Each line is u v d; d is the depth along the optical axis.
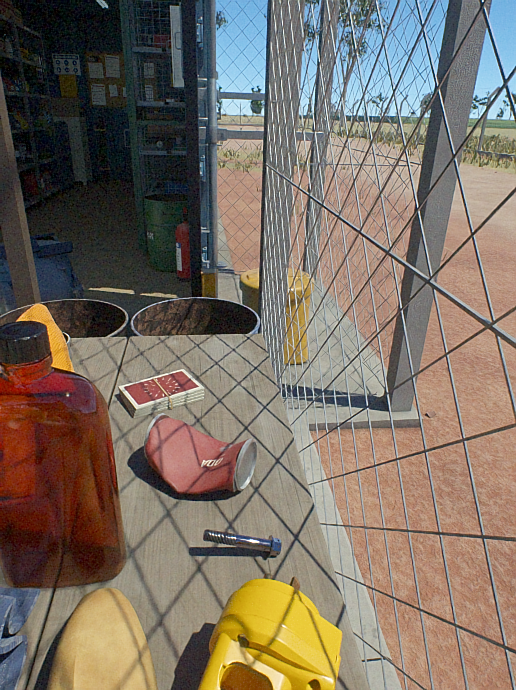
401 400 1.958
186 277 3.408
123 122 7.982
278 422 0.587
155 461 0.475
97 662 0.283
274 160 1.498
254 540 0.402
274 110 1.437
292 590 0.308
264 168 1.540
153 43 3.380
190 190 1.679
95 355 0.734
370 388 2.147
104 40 7.447
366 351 2.486
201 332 1.694
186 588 0.379
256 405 0.620
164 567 0.396
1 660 0.321
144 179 4.464
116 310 1.553
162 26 7.438
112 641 0.293
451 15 1.430
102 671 0.278
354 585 1.158
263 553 0.411
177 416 0.593
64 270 2.194
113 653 0.286
